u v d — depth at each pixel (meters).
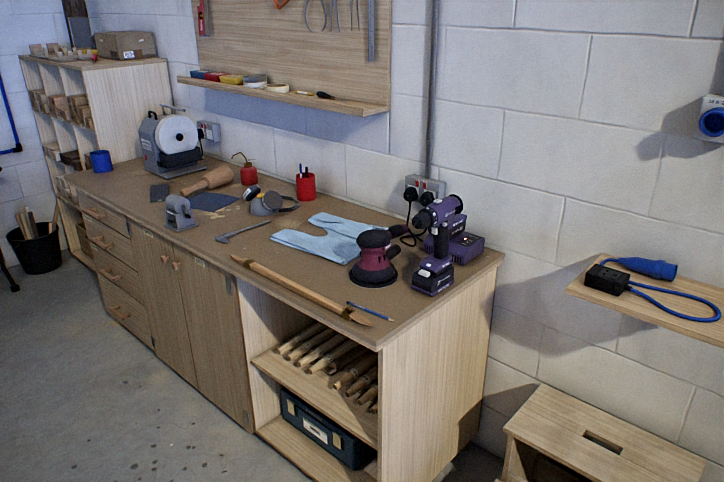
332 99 1.971
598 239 1.515
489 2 1.506
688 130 1.274
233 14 2.267
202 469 2.031
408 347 1.478
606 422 1.619
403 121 1.855
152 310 2.380
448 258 1.522
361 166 2.067
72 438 2.174
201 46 2.504
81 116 2.650
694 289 1.329
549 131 1.510
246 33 2.249
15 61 3.247
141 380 2.502
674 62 1.247
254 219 2.016
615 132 1.390
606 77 1.361
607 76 1.358
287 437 2.048
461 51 1.616
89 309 3.068
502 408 1.977
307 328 2.122
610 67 1.346
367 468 1.832
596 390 1.679
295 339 1.962
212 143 2.748
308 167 2.286
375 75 1.850
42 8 3.274
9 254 3.531
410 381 1.544
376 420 1.664
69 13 3.037
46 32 3.327
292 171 2.371
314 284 1.566
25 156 3.438
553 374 1.772
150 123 2.455
